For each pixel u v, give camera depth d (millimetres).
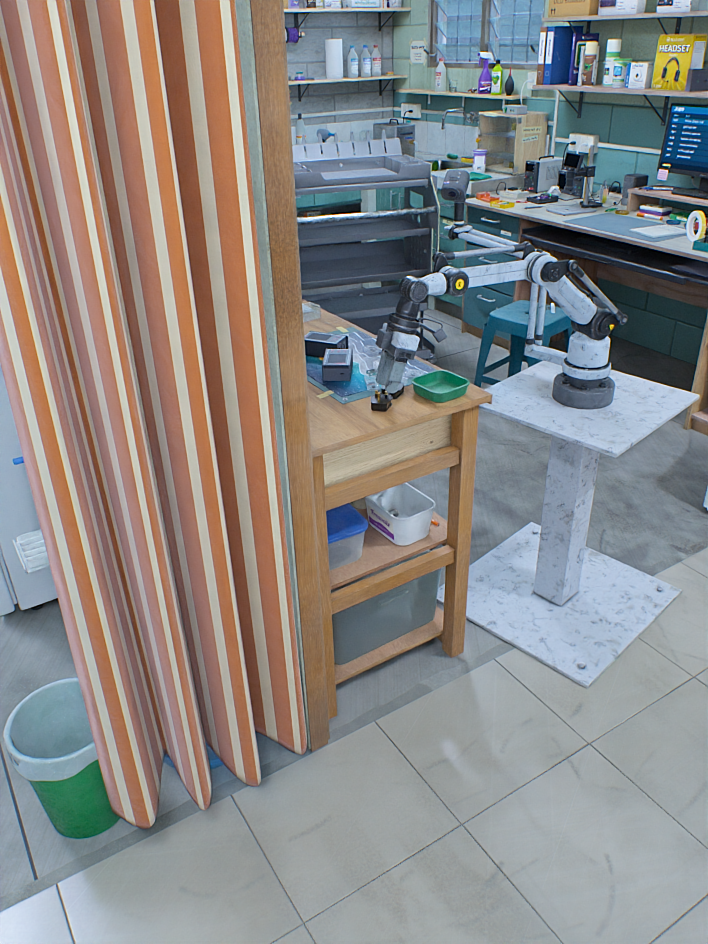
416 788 1760
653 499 2811
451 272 1612
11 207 945
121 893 1557
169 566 1333
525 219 3778
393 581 1866
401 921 1493
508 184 4262
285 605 1484
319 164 3565
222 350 1260
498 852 1614
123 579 1464
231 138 1049
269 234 1232
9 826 1698
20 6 908
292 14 4769
